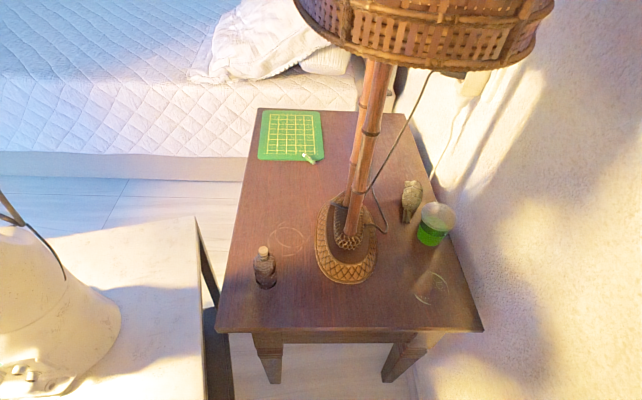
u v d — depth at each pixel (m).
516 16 0.192
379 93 0.401
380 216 0.740
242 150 1.348
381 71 0.381
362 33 0.209
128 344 0.531
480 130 0.669
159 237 0.677
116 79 1.140
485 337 0.636
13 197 1.453
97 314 0.503
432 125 0.916
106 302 0.544
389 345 1.114
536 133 0.510
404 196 0.749
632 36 0.364
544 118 0.494
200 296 0.610
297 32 1.059
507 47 0.204
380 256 0.666
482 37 0.196
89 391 0.483
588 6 0.421
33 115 1.205
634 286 0.356
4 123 1.228
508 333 0.567
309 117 0.994
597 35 0.408
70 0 1.657
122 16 1.554
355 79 1.284
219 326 0.549
